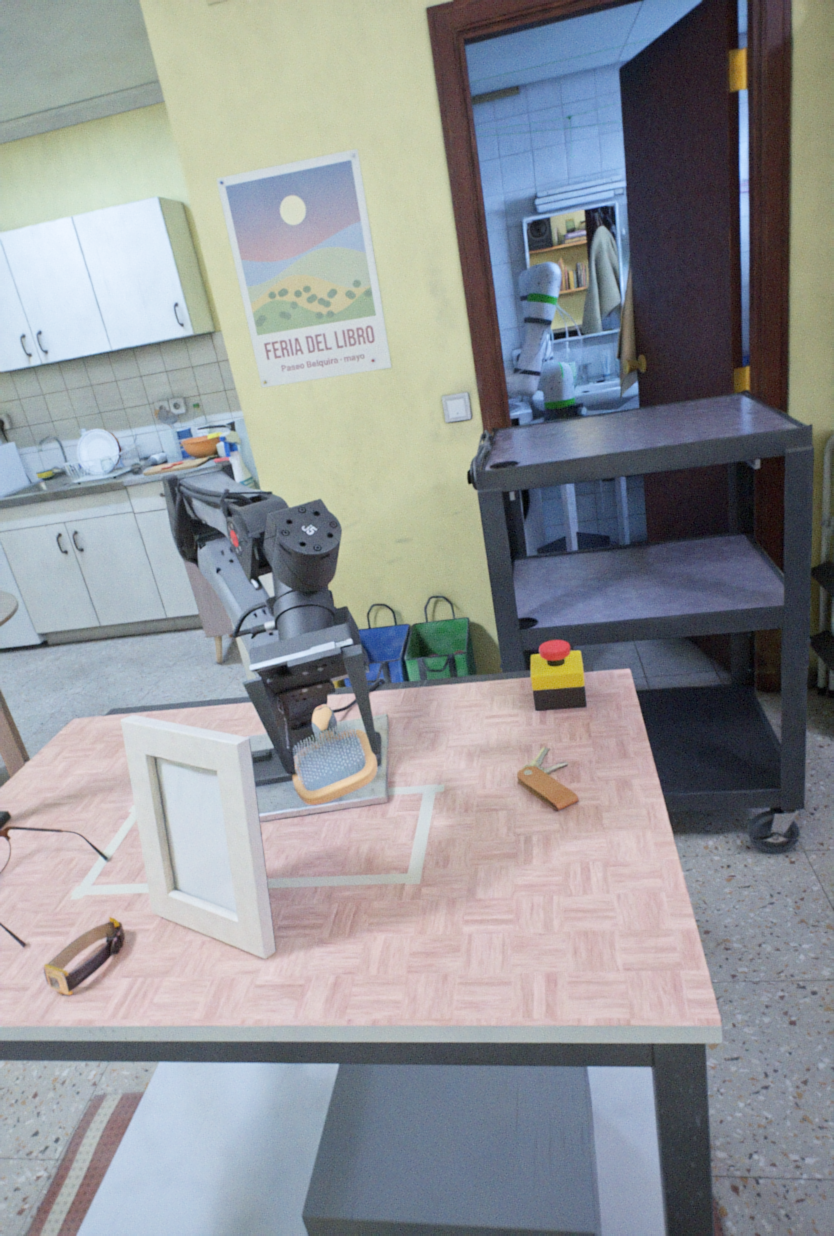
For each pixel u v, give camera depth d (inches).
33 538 164.19
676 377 108.18
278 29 82.74
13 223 161.56
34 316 156.52
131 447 168.20
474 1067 43.52
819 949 66.12
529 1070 42.77
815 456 92.77
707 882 75.35
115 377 171.44
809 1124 53.30
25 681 158.66
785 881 73.75
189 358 167.66
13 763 91.28
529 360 132.52
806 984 63.26
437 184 86.59
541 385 137.09
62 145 154.41
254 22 82.77
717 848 79.40
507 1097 41.57
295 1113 50.61
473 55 117.74
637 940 26.32
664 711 90.74
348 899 30.67
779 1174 50.78
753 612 67.22
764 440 61.55
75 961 30.15
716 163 87.67
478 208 86.97
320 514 29.14
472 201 86.29
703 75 86.54
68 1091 66.15
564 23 111.00
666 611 70.65
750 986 63.99
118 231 147.95
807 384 89.76
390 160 86.25
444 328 92.51
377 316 92.91
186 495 38.27
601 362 155.84
